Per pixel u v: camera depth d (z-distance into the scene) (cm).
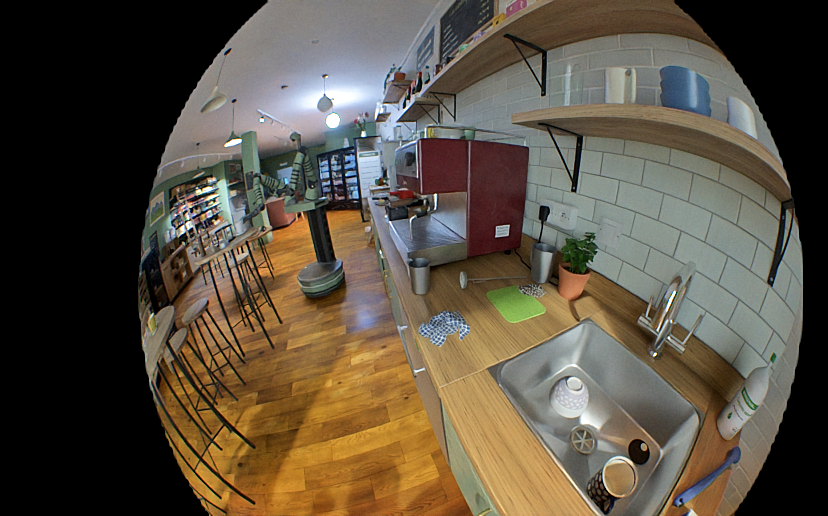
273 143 497.1
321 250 240.3
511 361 49.0
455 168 69.2
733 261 28.7
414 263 71.4
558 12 32.5
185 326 146.5
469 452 32.3
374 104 415.4
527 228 99.4
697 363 39.6
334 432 109.4
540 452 31.3
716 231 31.9
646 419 44.9
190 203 250.1
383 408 129.2
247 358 141.1
